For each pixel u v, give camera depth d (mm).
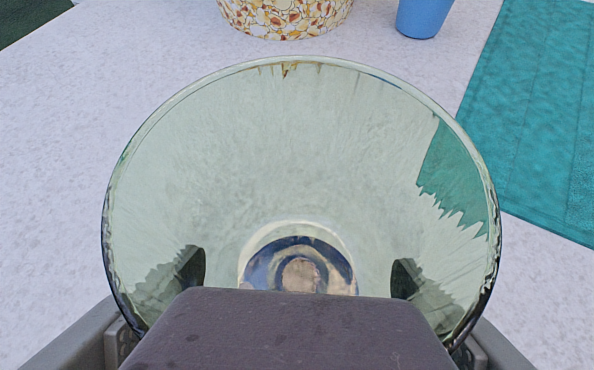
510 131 262
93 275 203
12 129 268
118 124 271
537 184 235
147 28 346
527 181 236
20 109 281
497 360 75
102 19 355
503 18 349
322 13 315
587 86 291
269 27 320
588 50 319
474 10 365
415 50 326
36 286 199
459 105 284
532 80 295
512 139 257
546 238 216
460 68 311
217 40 334
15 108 281
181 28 346
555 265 207
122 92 292
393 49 326
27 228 220
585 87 290
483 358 78
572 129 263
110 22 352
